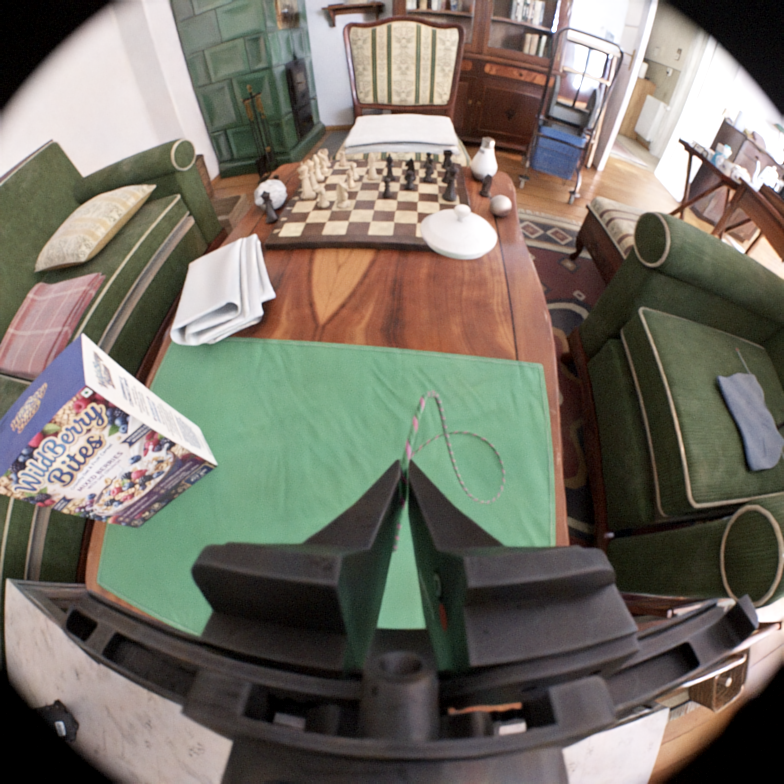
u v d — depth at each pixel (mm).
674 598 505
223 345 404
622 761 137
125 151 1087
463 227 296
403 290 442
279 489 316
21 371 494
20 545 358
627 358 648
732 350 494
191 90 1144
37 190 585
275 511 305
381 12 1176
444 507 85
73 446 163
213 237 1104
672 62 1442
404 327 411
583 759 154
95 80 642
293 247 490
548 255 1258
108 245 719
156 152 715
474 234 294
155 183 815
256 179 1686
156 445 233
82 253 597
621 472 576
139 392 231
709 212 1578
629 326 589
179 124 1210
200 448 306
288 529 296
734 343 506
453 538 70
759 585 173
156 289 846
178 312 351
